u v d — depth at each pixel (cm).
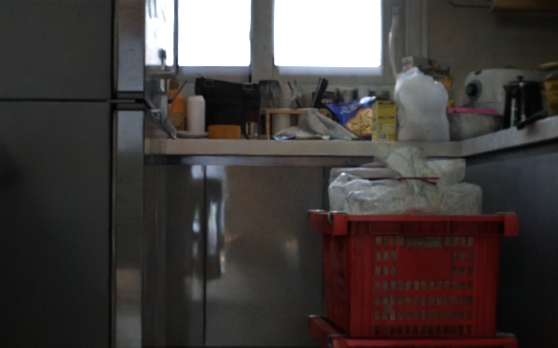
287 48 493.1
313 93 471.5
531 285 322.9
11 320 253.9
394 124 421.9
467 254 316.1
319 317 371.3
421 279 315.7
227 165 419.8
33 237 254.4
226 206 419.5
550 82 316.8
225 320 418.8
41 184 254.6
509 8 454.2
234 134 420.1
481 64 481.6
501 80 450.5
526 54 482.2
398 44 482.7
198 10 497.3
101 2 255.6
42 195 254.6
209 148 417.7
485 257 316.2
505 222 314.4
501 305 358.5
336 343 311.5
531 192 323.9
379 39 493.9
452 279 316.1
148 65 265.7
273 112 457.5
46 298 254.2
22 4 255.2
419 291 315.8
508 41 482.1
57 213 254.6
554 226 300.4
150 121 274.1
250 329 418.9
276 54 493.0
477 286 316.3
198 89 459.2
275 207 419.9
